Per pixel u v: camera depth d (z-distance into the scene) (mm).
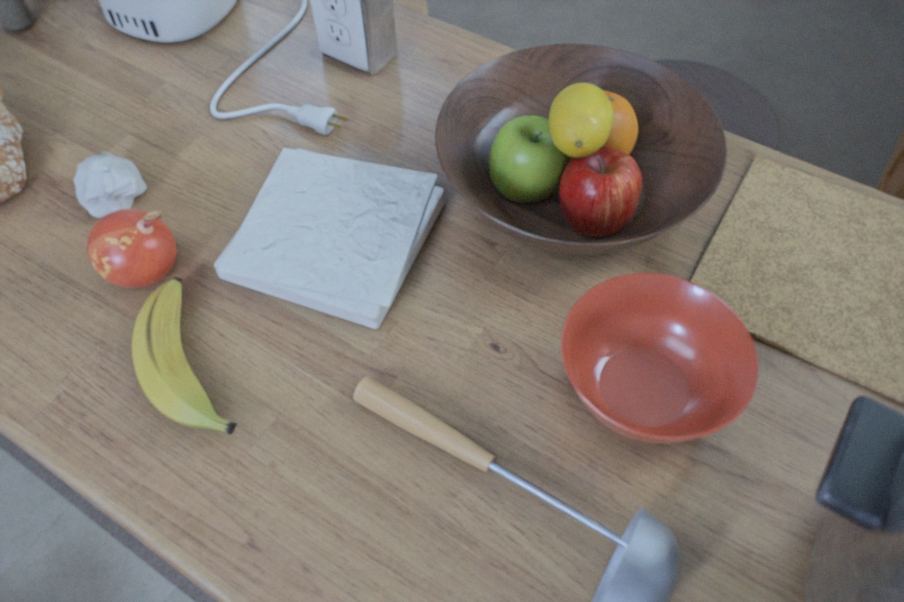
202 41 910
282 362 651
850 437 442
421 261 712
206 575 549
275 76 871
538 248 719
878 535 422
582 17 2484
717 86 1278
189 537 565
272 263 681
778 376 636
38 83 870
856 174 2060
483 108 768
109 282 703
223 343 663
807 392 627
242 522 571
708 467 590
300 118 806
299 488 585
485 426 613
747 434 606
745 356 582
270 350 658
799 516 567
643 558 469
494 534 563
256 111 827
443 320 673
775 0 2523
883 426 445
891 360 636
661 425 604
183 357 625
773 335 652
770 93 2255
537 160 690
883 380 625
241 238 699
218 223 743
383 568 550
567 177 684
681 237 724
